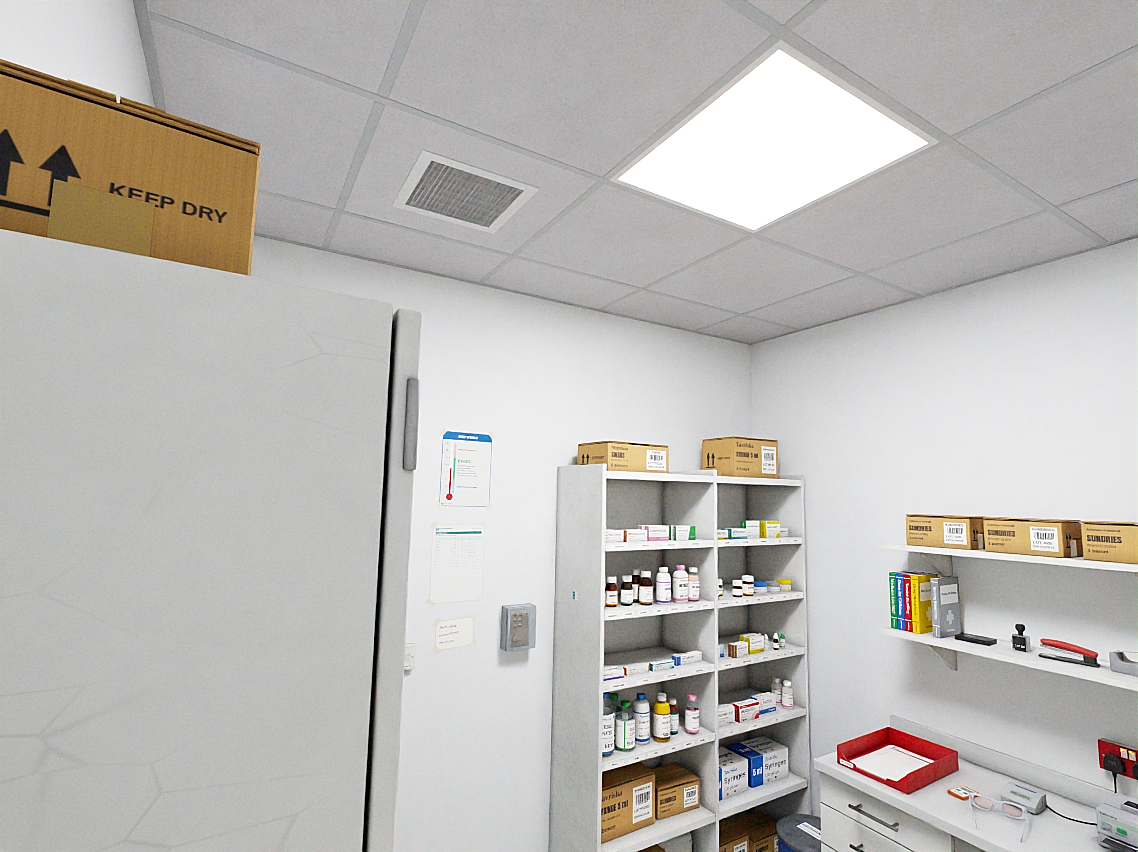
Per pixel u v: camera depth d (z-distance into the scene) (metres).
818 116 1.291
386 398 0.366
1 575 0.267
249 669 0.315
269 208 1.769
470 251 2.052
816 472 2.788
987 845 1.628
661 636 2.707
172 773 0.294
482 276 2.287
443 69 1.172
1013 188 1.566
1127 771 1.742
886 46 1.089
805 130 1.340
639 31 1.066
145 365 0.302
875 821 1.935
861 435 2.601
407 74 1.188
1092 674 1.672
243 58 1.153
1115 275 1.877
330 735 0.333
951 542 2.062
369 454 0.357
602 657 2.118
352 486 0.351
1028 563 2.023
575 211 1.747
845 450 2.664
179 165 0.371
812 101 1.242
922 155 1.426
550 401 2.508
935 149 1.401
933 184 1.558
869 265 2.102
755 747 2.685
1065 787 1.877
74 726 0.276
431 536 2.186
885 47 1.091
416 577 2.144
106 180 0.348
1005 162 1.451
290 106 1.295
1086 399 1.918
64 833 0.271
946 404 2.297
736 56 1.121
